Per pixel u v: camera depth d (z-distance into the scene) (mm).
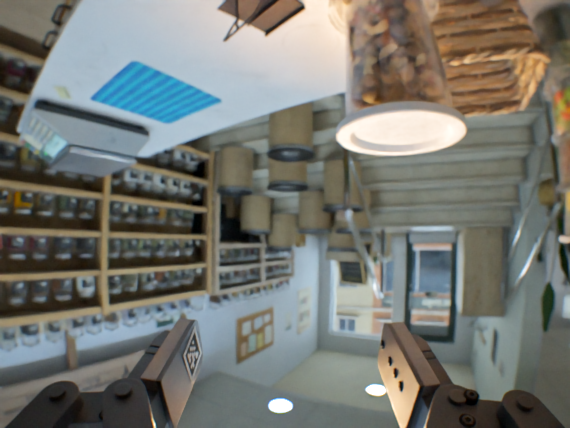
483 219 2573
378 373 4596
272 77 646
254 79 655
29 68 1373
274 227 3321
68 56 486
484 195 2364
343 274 4979
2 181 1224
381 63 212
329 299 5942
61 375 1593
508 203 2235
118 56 518
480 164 2157
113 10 385
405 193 2737
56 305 1707
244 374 3673
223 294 2918
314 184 2901
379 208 2836
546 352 2945
